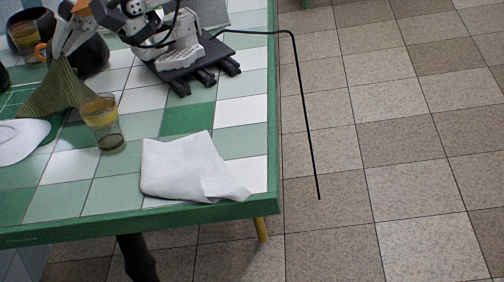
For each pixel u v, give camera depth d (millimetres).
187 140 1023
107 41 1382
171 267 1893
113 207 921
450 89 2381
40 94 1139
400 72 2535
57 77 1115
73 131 1108
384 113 2331
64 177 1002
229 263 1865
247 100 1090
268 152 963
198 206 890
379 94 2436
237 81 1148
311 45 2843
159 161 970
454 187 1956
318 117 2384
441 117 2252
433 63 2546
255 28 1307
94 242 2041
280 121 2406
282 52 2837
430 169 2042
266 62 1185
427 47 2654
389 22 2889
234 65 1160
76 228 912
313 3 3190
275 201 881
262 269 1824
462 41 2644
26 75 1317
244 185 909
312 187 2071
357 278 1737
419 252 1773
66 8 1070
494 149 2066
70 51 1113
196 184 893
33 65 1350
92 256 1991
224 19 1344
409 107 2334
